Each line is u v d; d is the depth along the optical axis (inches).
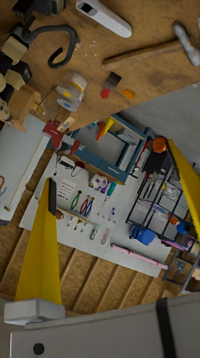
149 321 4.24
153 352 3.95
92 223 134.52
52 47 27.39
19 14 17.29
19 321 5.08
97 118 45.63
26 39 21.71
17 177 96.58
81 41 24.06
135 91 29.93
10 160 93.30
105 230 146.45
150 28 18.38
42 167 127.62
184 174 5.99
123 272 162.49
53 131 60.10
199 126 100.23
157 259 168.37
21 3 16.95
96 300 157.06
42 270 5.70
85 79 32.19
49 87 40.43
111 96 34.22
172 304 4.67
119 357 4.06
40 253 5.96
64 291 145.77
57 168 127.38
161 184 135.67
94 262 149.55
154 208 151.16
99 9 16.70
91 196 138.72
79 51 26.13
